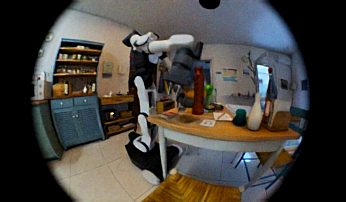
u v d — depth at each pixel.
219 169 0.554
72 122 0.473
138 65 0.621
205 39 1.986
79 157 0.339
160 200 0.126
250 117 0.183
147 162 0.619
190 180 0.239
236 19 0.638
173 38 0.276
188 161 0.807
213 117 0.382
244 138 0.158
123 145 1.020
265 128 0.140
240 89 1.849
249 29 0.674
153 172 0.487
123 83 1.648
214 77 2.317
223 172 0.486
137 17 1.030
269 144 0.100
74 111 0.526
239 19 0.586
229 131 0.212
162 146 0.419
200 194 0.143
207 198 0.112
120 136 1.266
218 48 2.049
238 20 0.632
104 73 1.164
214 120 0.332
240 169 0.408
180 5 0.751
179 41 0.267
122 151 0.871
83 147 0.550
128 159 0.746
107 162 0.555
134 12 0.833
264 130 0.132
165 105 2.951
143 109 0.675
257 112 0.157
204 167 0.655
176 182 0.233
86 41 0.499
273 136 0.078
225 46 1.878
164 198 0.139
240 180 0.266
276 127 0.087
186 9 0.854
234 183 0.273
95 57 0.863
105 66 1.126
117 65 1.425
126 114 1.513
